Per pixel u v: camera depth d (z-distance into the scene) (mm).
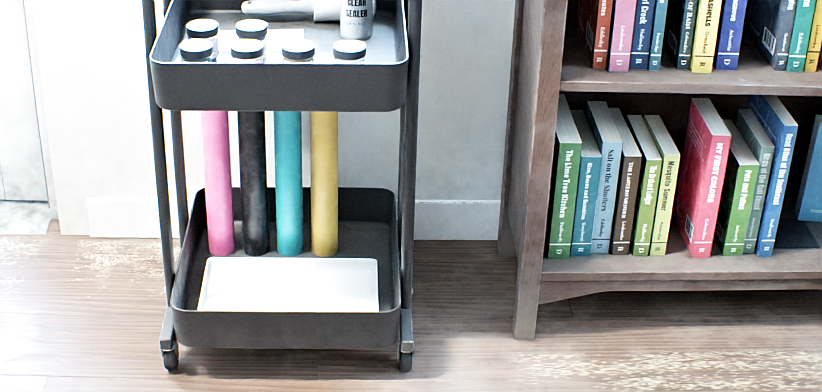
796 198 2232
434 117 2217
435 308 2135
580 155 1930
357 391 1925
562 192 1963
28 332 2035
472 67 2169
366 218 2232
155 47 1698
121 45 2127
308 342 1888
